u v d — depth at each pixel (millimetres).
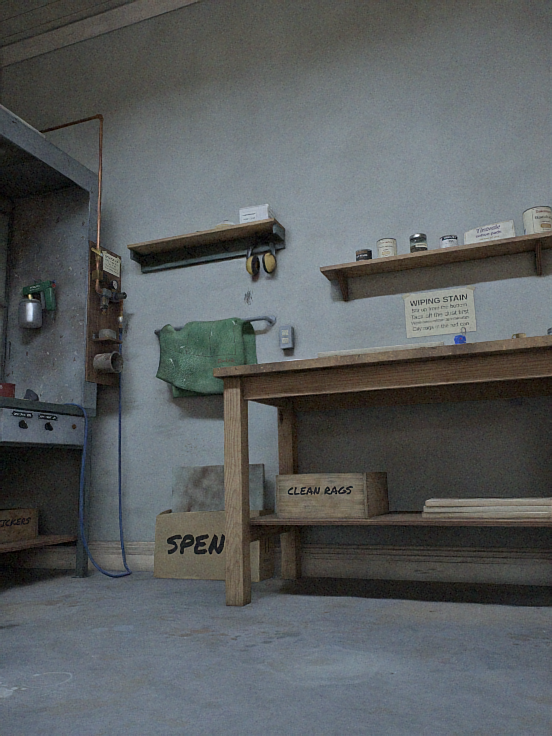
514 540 2440
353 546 2657
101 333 3042
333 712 1164
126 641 1712
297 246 2998
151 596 2347
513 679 1323
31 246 3349
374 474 2278
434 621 1838
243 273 3085
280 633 1745
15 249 3388
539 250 2478
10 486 3409
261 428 2914
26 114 3827
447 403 2618
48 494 3306
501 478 2493
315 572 2685
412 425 2657
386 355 2033
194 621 1921
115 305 3246
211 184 3241
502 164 2696
